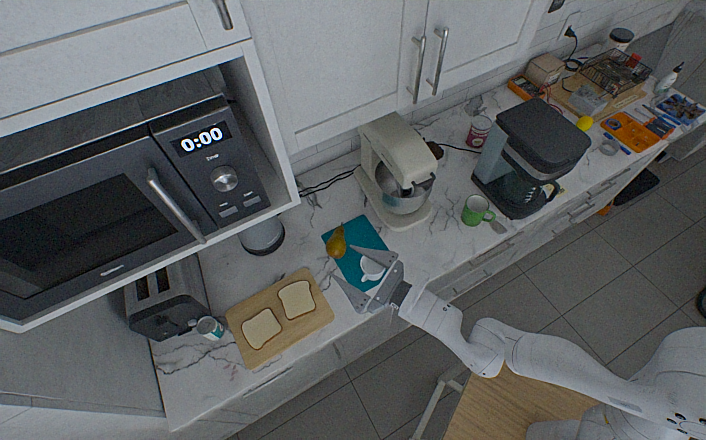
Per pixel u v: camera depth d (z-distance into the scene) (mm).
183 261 1052
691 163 2566
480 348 623
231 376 1027
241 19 426
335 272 1194
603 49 1728
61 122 494
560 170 1050
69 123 492
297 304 1108
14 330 619
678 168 2544
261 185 666
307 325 1085
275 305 1122
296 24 621
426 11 732
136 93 525
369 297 702
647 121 1503
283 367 1043
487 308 2034
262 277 1192
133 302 960
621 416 519
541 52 1654
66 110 404
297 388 1646
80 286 622
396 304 689
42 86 375
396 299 686
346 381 1847
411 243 1246
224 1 367
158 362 1054
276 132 586
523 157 1075
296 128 802
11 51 346
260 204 706
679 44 2166
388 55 780
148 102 512
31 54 351
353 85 793
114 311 989
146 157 500
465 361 639
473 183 1381
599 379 442
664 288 2069
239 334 1076
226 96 943
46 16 342
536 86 1629
